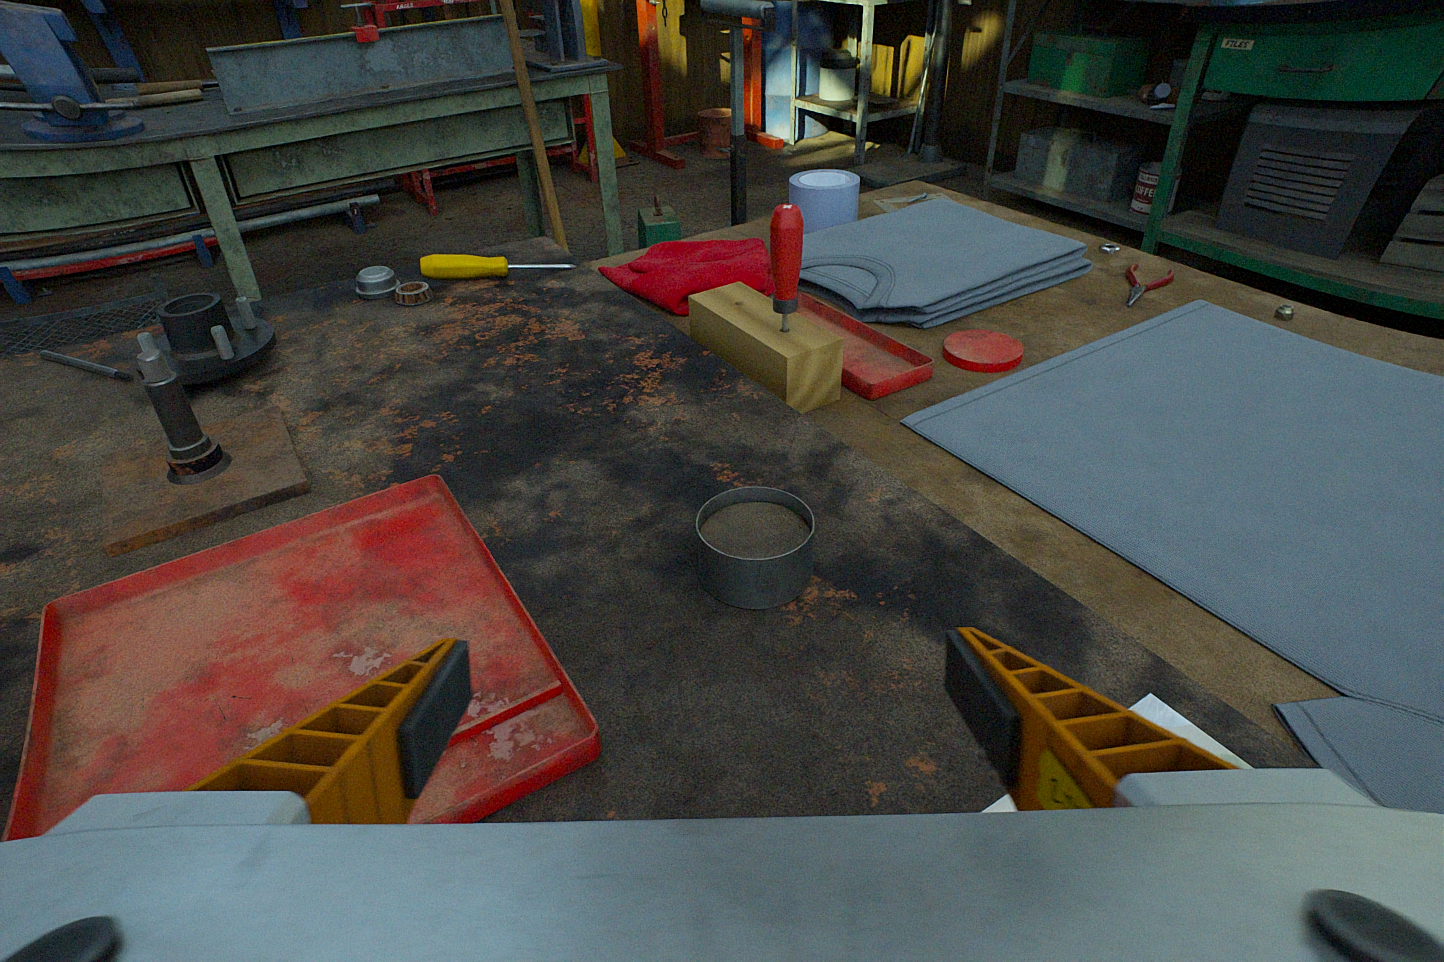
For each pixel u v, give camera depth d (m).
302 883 0.067
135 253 3.488
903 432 0.815
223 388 0.838
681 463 0.696
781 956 0.059
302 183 2.016
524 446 0.727
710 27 4.874
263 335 0.867
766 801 0.434
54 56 1.547
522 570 0.591
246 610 0.565
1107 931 0.061
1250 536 0.660
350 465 0.712
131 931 0.063
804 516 0.574
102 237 3.591
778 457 0.698
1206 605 0.602
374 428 0.762
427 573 0.590
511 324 0.939
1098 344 0.937
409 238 3.792
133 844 0.072
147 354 0.636
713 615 0.547
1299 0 2.398
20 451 0.752
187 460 0.673
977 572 0.572
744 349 0.869
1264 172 2.692
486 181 4.515
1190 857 0.068
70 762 0.468
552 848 0.071
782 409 0.763
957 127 4.415
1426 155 2.656
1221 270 3.137
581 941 0.061
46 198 1.776
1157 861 0.068
